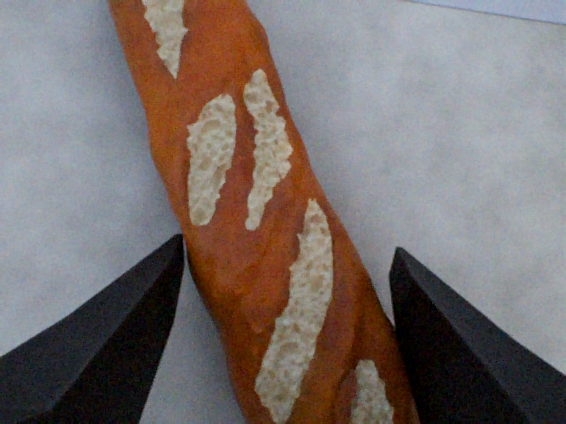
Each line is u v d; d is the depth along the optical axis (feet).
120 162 0.422
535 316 0.418
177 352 0.393
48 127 0.424
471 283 0.420
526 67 0.467
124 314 0.259
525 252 0.429
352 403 0.313
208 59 0.354
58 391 0.203
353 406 0.314
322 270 0.331
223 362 0.393
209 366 0.392
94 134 0.425
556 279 0.426
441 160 0.441
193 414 0.384
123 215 0.412
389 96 0.451
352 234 0.422
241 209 0.333
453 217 0.431
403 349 0.345
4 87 0.428
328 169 0.433
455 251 0.425
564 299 0.422
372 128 0.443
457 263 0.423
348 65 0.455
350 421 0.310
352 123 0.443
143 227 0.411
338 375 0.311
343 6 0.467
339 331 0.317
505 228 0.432
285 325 0.324
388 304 0.412
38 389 0.203
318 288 0.328
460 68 0.462
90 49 0.441
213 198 0.337
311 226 0.338
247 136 0.348
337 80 0.451
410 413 0.323
